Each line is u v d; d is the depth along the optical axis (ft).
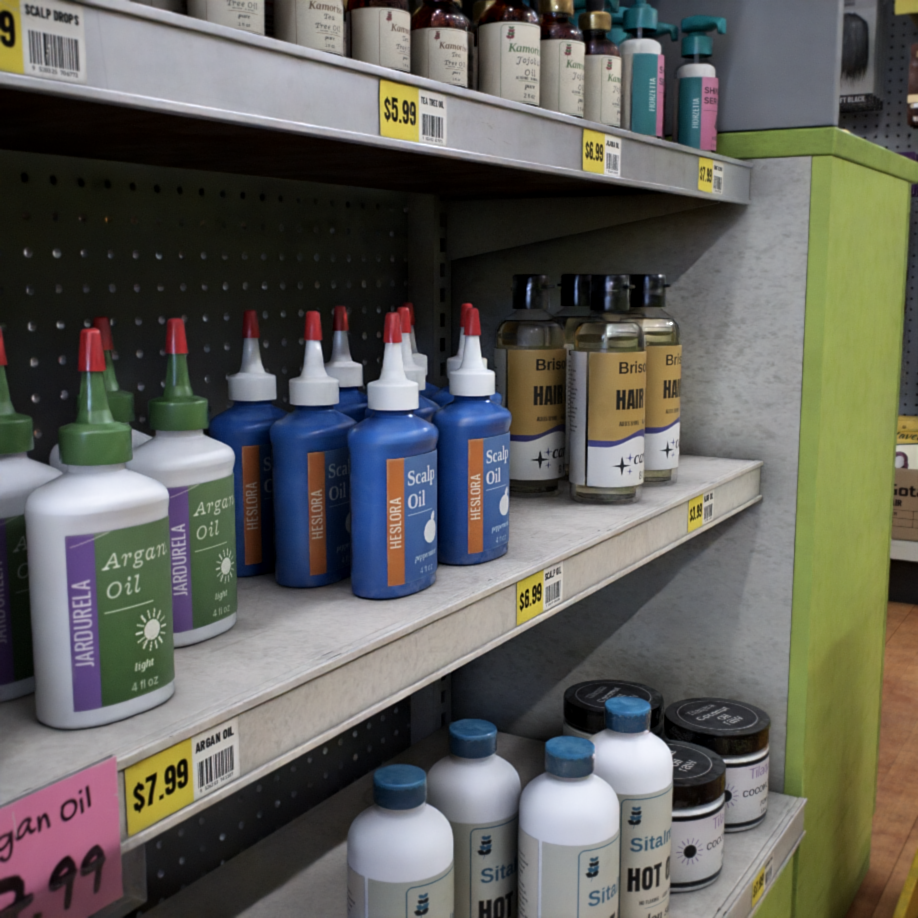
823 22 3.416
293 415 2.172
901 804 5.463
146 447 1.816
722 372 3.703
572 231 3.836
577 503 2.974
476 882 2.613
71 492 1.469
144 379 3.066
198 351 3.230
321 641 1.864
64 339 2.833
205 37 1.542
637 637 3.970
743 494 3.519
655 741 2.805
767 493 3.681
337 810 3.636
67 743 1.461
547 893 2.521
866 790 4.689
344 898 3.125
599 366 2.886
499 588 2.210
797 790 3.759
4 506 1.561
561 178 3.287
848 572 4.087
